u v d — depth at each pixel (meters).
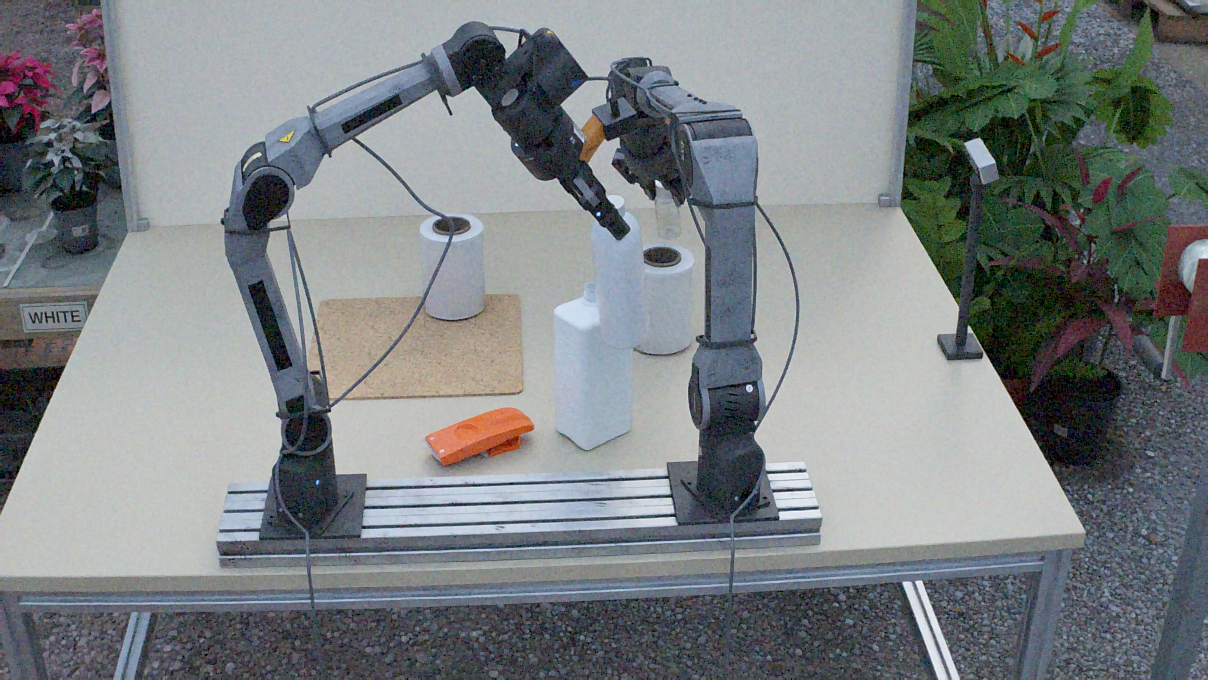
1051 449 3.310
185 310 2.332
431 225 2.282
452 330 2.272
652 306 2.178
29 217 3.159
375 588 1.786
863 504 1.888
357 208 2.631
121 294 2.380
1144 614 2.826
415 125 2.571
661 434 2.031
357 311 2.323
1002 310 3.184
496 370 2.168
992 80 3.261
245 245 1.591
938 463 1.970
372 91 1.590
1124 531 3.065
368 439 2.013
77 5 5.969
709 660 2.733
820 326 2.300
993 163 2.053
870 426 2.050
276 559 1.758
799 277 2.445
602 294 1.820
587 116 2.591
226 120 2.535
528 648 2.758
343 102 1.595
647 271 2.159
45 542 1.790
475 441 1.951
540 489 1.843
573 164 1.670
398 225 2.611
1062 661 2.713
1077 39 6.084
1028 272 3.224
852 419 2.066
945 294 2.397
